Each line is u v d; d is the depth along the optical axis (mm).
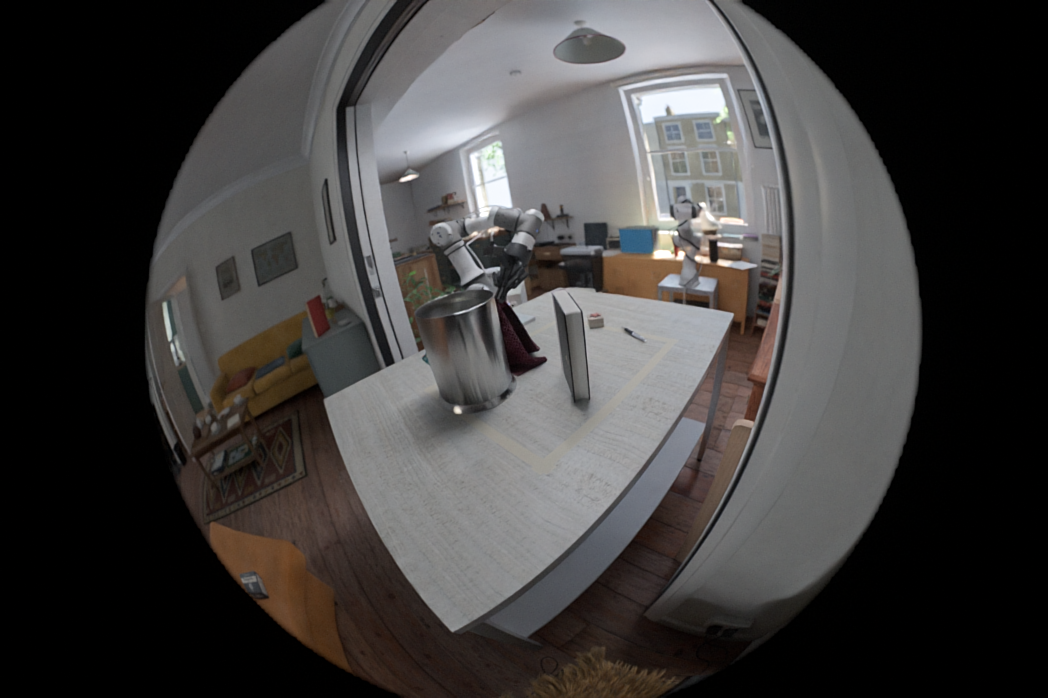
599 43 1348
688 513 979
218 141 671
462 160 4945
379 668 284
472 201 5317
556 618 662
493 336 684
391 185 6394
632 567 820
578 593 614
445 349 640
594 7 959
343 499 1254
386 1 337
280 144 1680
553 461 520
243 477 1211
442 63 1630
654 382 686
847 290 119
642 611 613
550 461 521
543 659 478
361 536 1028
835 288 129
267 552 432
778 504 219
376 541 1014
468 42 1373
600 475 468
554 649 521
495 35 1336
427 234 6947
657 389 658
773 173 1761
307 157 2342
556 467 505
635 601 666
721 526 288
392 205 6567
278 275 2540
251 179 1859
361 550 944
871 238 87
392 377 923
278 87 770
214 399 1484
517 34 1363
